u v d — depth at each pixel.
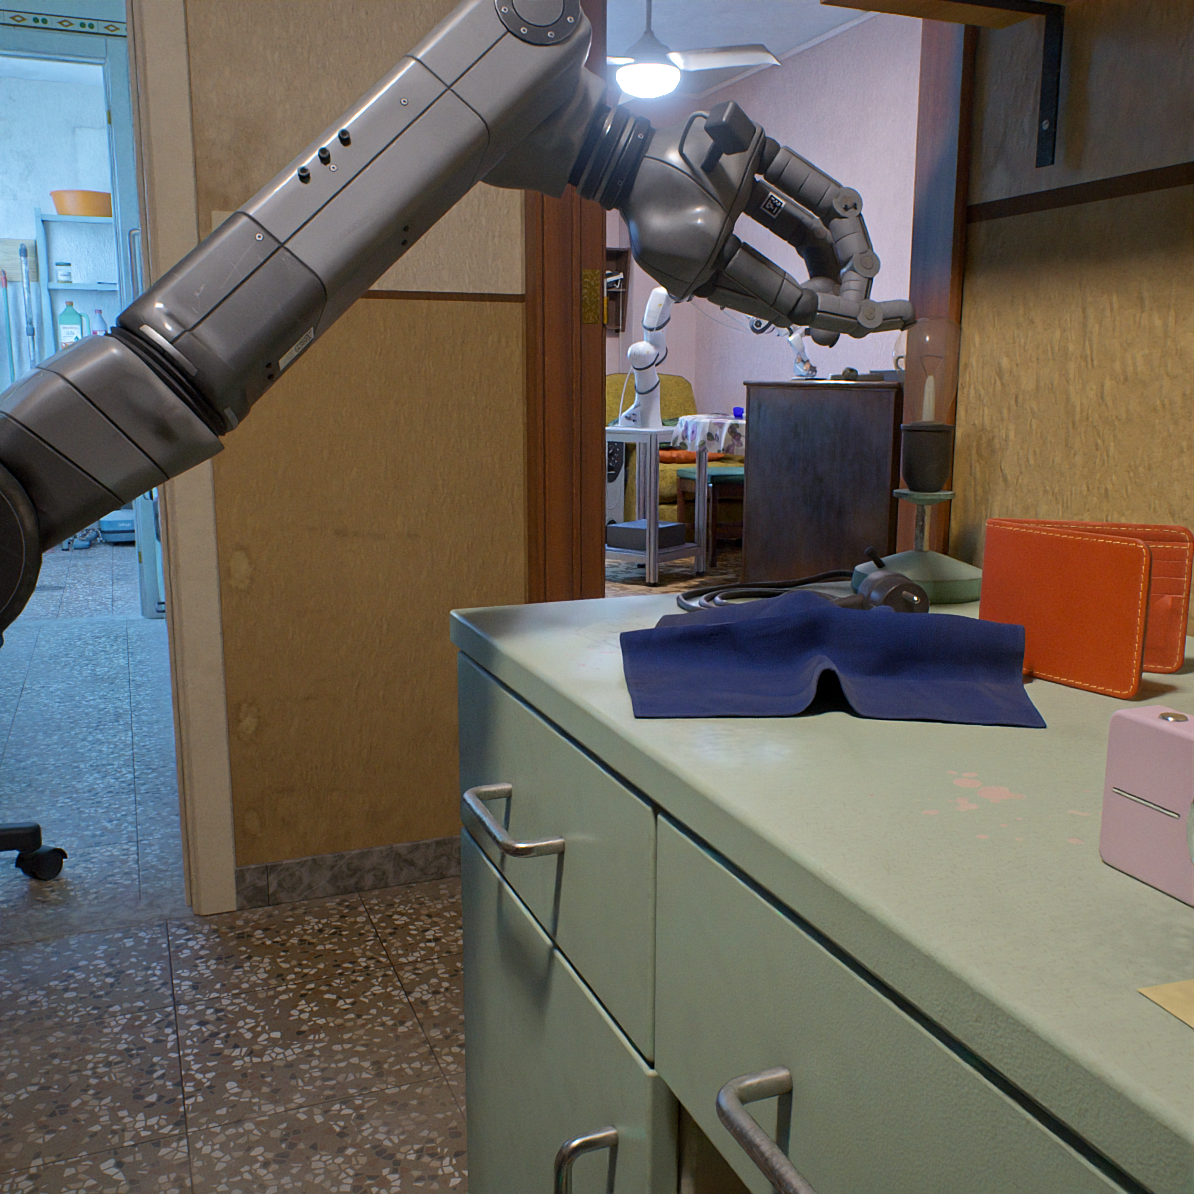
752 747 0.561
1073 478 0.918
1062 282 0.915
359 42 1.942
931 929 0.377
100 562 6.011
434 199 0.636
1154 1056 0.307
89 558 6.137
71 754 2.971
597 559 2.113
